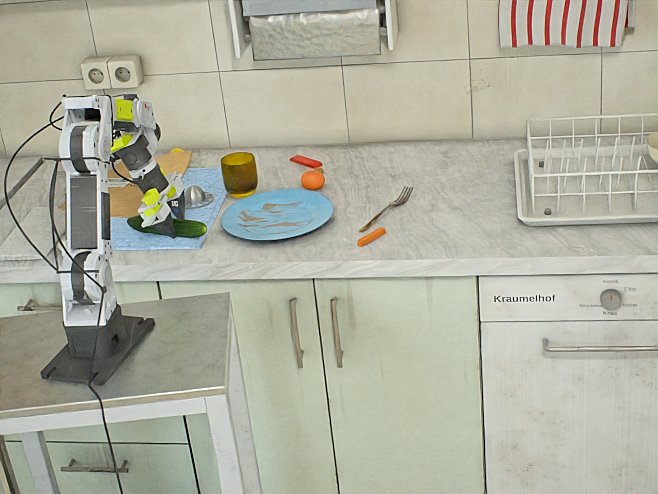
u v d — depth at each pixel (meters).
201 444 2.414
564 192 2.252
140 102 2.133
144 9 2.567
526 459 2.307
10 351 2.004
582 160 2.421
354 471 2.388
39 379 1.909
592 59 2.470
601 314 2.112
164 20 2.572
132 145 2.163
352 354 2.243
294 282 2.182
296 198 2.366
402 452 2.345
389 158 2.549
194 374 1.876
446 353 2.210
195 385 1.845
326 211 2.286
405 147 2.598
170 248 2.240
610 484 2.307
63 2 2.587
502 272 2.082
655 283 2.064
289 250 2.182
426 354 2.218
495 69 2.514
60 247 2.272
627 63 2.463
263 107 2.642
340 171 2.509
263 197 2.383
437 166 2.480
